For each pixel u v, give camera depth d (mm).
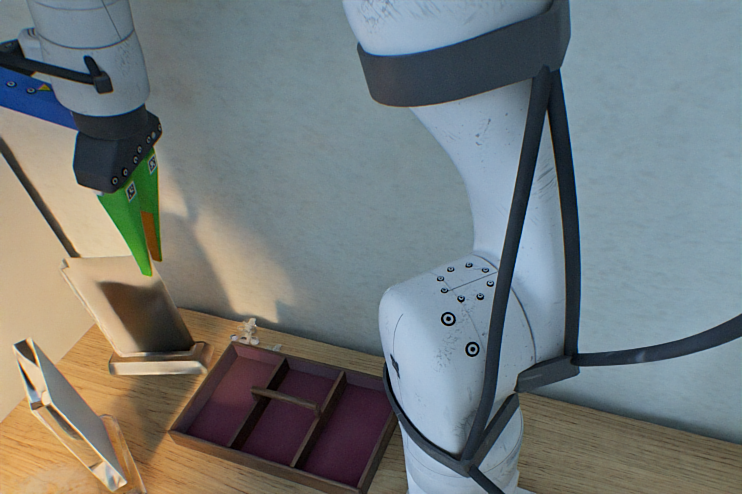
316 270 701
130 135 487
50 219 851
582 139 453
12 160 775
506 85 222
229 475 660
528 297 313
